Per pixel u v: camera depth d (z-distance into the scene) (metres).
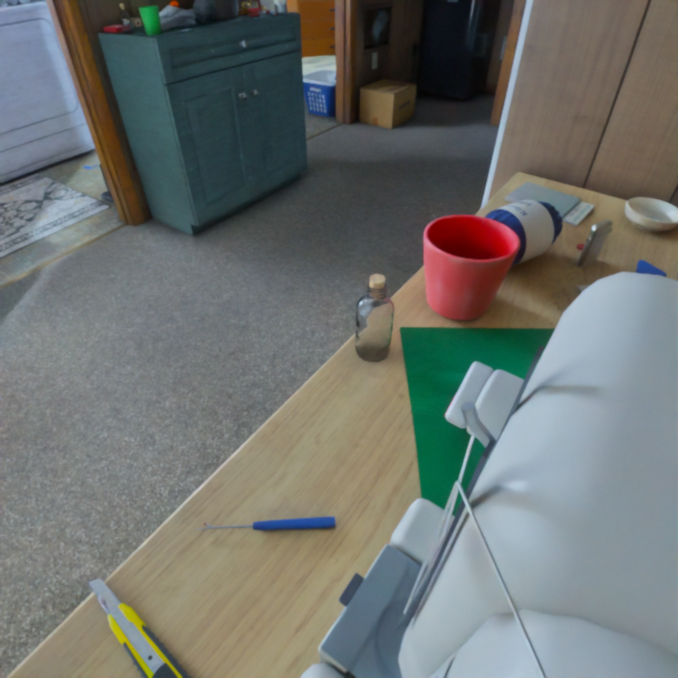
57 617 0.927
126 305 1.736
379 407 0.437
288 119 2.245
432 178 2.605
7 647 0.879
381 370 0.474
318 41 4.160
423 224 2.194
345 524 0.351
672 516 0.054
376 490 0.372
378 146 3.001
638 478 0.058
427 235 0.494
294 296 1.769
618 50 0.681
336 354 0.492
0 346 1.567
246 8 1.939
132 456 1.233
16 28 2.321
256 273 1.889
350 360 0.485
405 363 0.479
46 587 0.972
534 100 0.801
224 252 2.014
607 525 0.055
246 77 1.916
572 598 0.054
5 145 2.539
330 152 2.921
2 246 2.080
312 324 1.644
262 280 1.851
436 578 0.097
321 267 1.918
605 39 0.683
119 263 1.959
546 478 0.061
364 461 0.393
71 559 1.021
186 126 1.776
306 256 1.983
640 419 0.066
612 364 0.076
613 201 0.773
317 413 0.432
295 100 2.228
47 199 2.459
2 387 1.421
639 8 0.634
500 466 0.069
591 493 0.058
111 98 1.845
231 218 2.253
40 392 1.406
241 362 1.502
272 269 1.910
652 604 0.050
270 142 2.209
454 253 0.557
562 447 0.064
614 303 0.090
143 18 1.526
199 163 1.916
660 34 0.637
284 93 2.145
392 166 2.740
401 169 2.705
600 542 0.054
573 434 0.066
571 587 0.054
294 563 0.329
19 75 2.436
